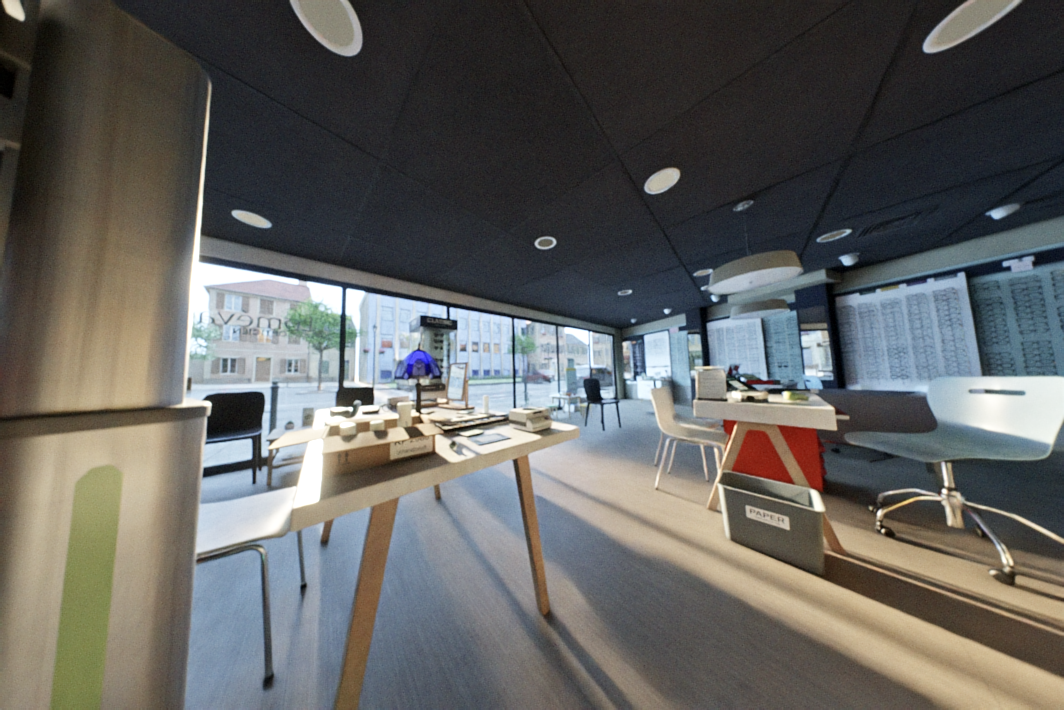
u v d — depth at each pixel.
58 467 0.198
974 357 2.774
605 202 2.073
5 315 0.197
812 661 0.748
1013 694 0.663
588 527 1.421
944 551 1.174
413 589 1.035
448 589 1.031
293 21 0.982
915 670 0.720
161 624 0.236
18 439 0.187
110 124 0.234
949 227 2.581
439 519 1.536
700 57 1.126
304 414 2.640
